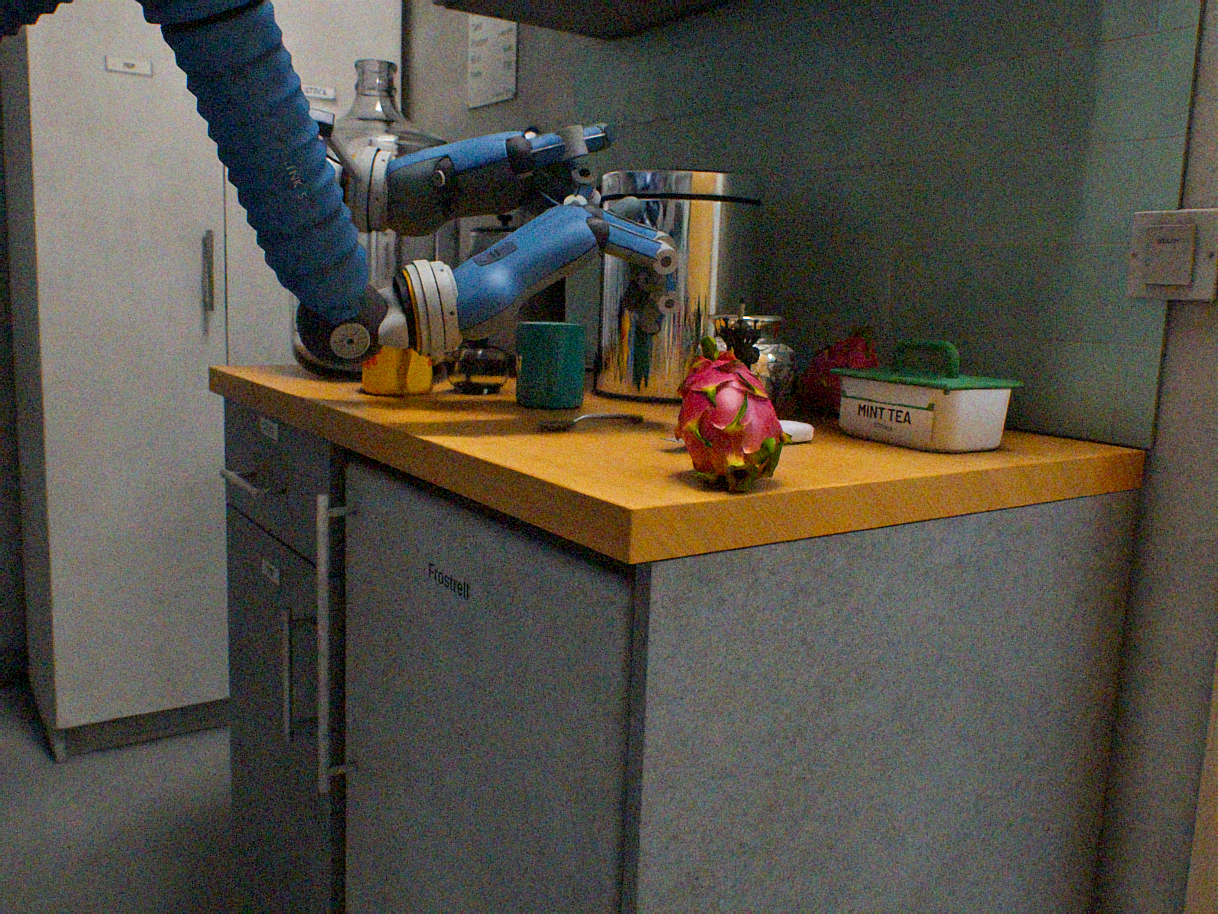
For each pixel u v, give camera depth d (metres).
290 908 1.416
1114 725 1.076
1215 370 0.975
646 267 0.990
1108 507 0.999
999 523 0.903
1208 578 0.991
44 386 2.076
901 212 1.257
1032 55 1.104
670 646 0.709
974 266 1.177
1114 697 1.057
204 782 2.148
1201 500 0.992
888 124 1.266
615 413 1.065
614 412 1.167
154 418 2.201
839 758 0.826
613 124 1.739
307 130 0.821
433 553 0.984
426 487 1.032
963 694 0.909
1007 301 1.145
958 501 0.863
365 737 1.159
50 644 2.182
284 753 1.401
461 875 0.971
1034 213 1.112
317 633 1.261
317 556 1.127
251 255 2.265
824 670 0.801
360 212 1.074
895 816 0.878
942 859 0.926
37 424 2.163
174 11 0.731
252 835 1.559
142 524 2.217
